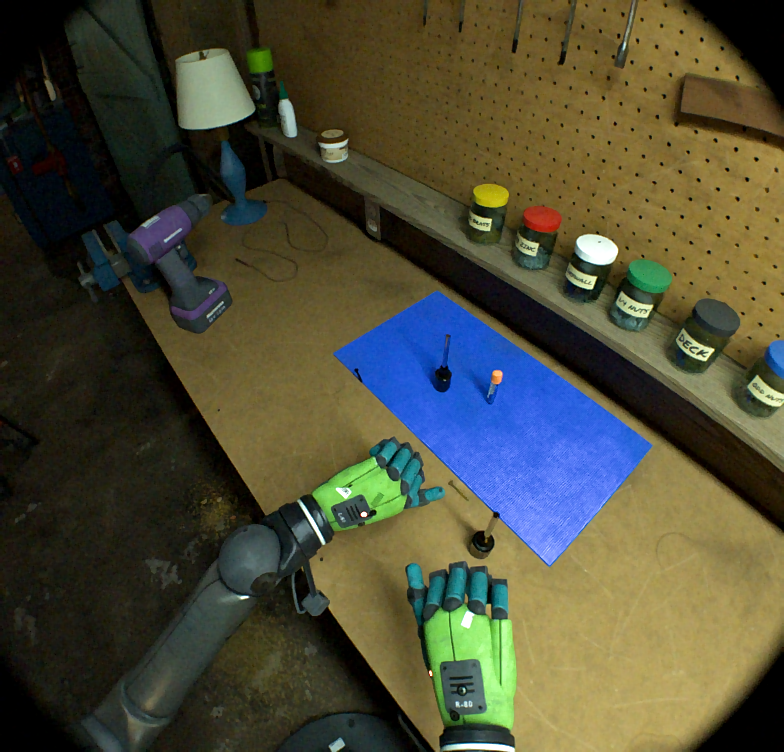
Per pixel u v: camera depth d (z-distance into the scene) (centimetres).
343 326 87.5
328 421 72.6
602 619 51.4
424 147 79.3
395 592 55.0
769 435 45.7
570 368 78.4
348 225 112.2
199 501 158.7
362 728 108.4
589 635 50.3
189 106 88.6
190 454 171.9
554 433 69.2
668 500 61.2
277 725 112.6
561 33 48.5
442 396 74.7
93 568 141.9
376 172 89.7
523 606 53.2
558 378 76.4
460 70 63.5
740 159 40.6
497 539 59.0
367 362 80.4
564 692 46.5
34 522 152.7
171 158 220.3
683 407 63.6
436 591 37.7
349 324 87.8
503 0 51.5
